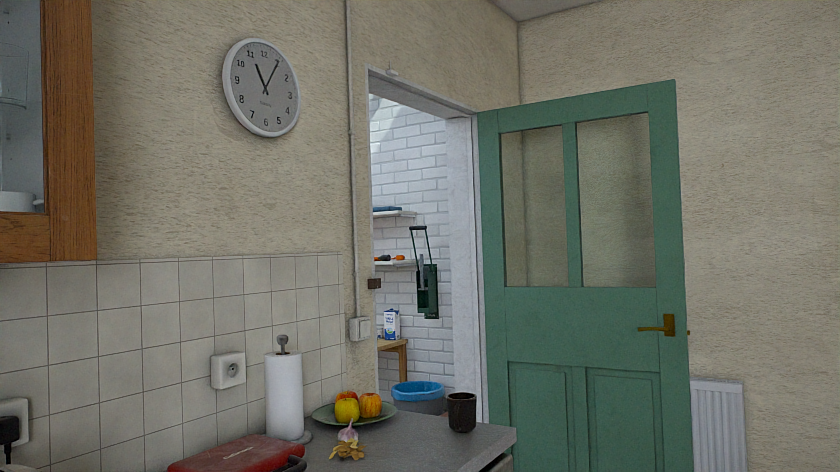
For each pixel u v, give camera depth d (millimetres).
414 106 2693
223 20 1560
